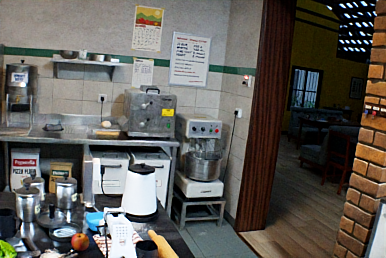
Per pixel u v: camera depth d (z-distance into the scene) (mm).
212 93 3743
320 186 4904
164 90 3561
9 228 1089
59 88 3211
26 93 2782
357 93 10036
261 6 2987
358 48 10205
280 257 2790
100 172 1539
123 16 3284
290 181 5040
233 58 3509
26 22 2993
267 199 3255
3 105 3060
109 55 3309
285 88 3079
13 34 2974
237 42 3431
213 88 3736
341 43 10696
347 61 9697
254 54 3095
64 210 1399
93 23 3203
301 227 3430
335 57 9517
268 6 2869
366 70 10028
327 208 4023
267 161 3166
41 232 1184
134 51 3389
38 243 1106
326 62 9435
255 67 3058
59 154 3329
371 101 1788
